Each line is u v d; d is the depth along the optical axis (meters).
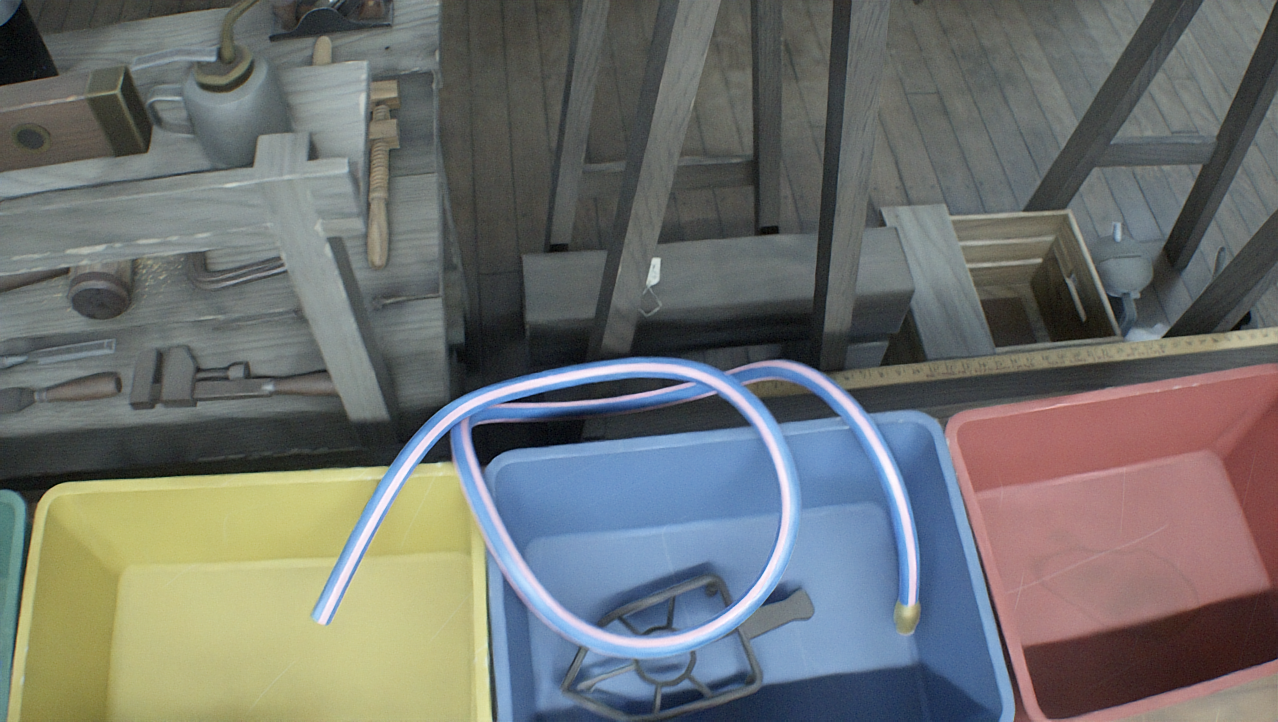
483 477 0.814
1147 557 0.934
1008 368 1.473
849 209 1.157
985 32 2.580
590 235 2.195
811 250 1.690
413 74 1.343
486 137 2.330
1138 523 0.952
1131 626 0.899
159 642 0.866
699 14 0.895
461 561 0.918
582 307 1.620
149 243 0.753
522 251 2.169
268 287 1.164
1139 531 0.948
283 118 0.781
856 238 1.204
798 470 0.891
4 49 1.136
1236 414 0.941
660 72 0.960
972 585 0.779
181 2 2.569
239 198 0.728
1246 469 0.949
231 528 0.856
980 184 2.307
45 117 0.741
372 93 1.285
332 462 1.086
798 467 0.887
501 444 1.941
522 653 0.823
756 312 1.658
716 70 2.461
